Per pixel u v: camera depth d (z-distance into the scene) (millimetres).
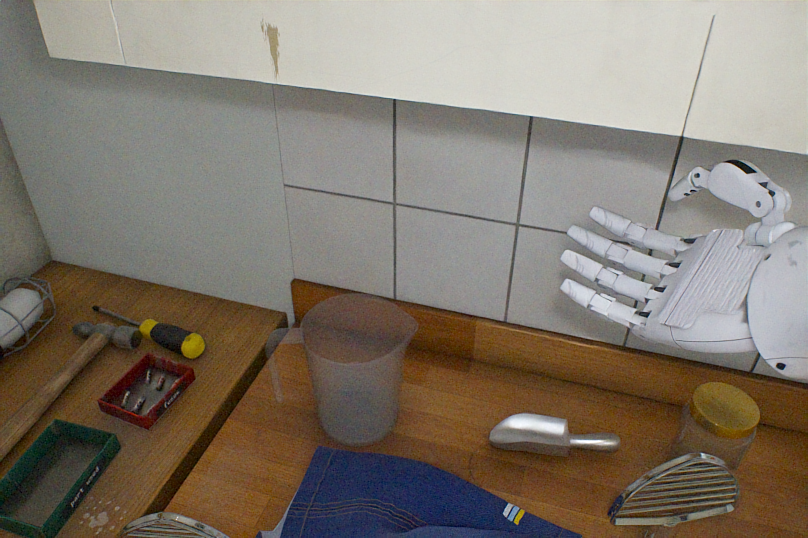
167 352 889
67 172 940
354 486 689
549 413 806
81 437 761
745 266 358
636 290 439
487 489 717
